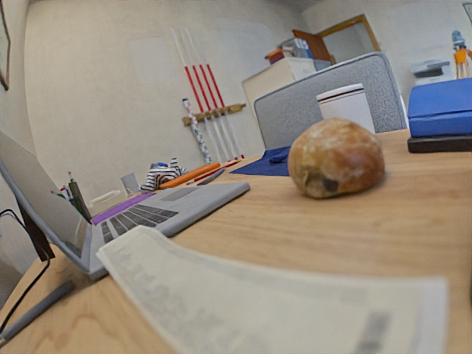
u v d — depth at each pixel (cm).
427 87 19.6
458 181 10.8
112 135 133.7
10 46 41.8
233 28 209.5
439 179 12.5
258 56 232.3
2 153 12.0
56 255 32.4
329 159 16.8
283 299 9.1
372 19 239.6
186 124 169.5
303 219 16.4
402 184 14.7
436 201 10.5
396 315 5.6
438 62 162.6
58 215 20.9
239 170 48.4
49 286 17.7
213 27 191.9
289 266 11.6
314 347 6.0
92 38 115.7
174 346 7.8
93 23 113.4
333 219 14.6
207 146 185.1
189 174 67.2
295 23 297.5
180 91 169.3
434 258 6.9
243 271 12.3
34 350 6.6
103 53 124.0
